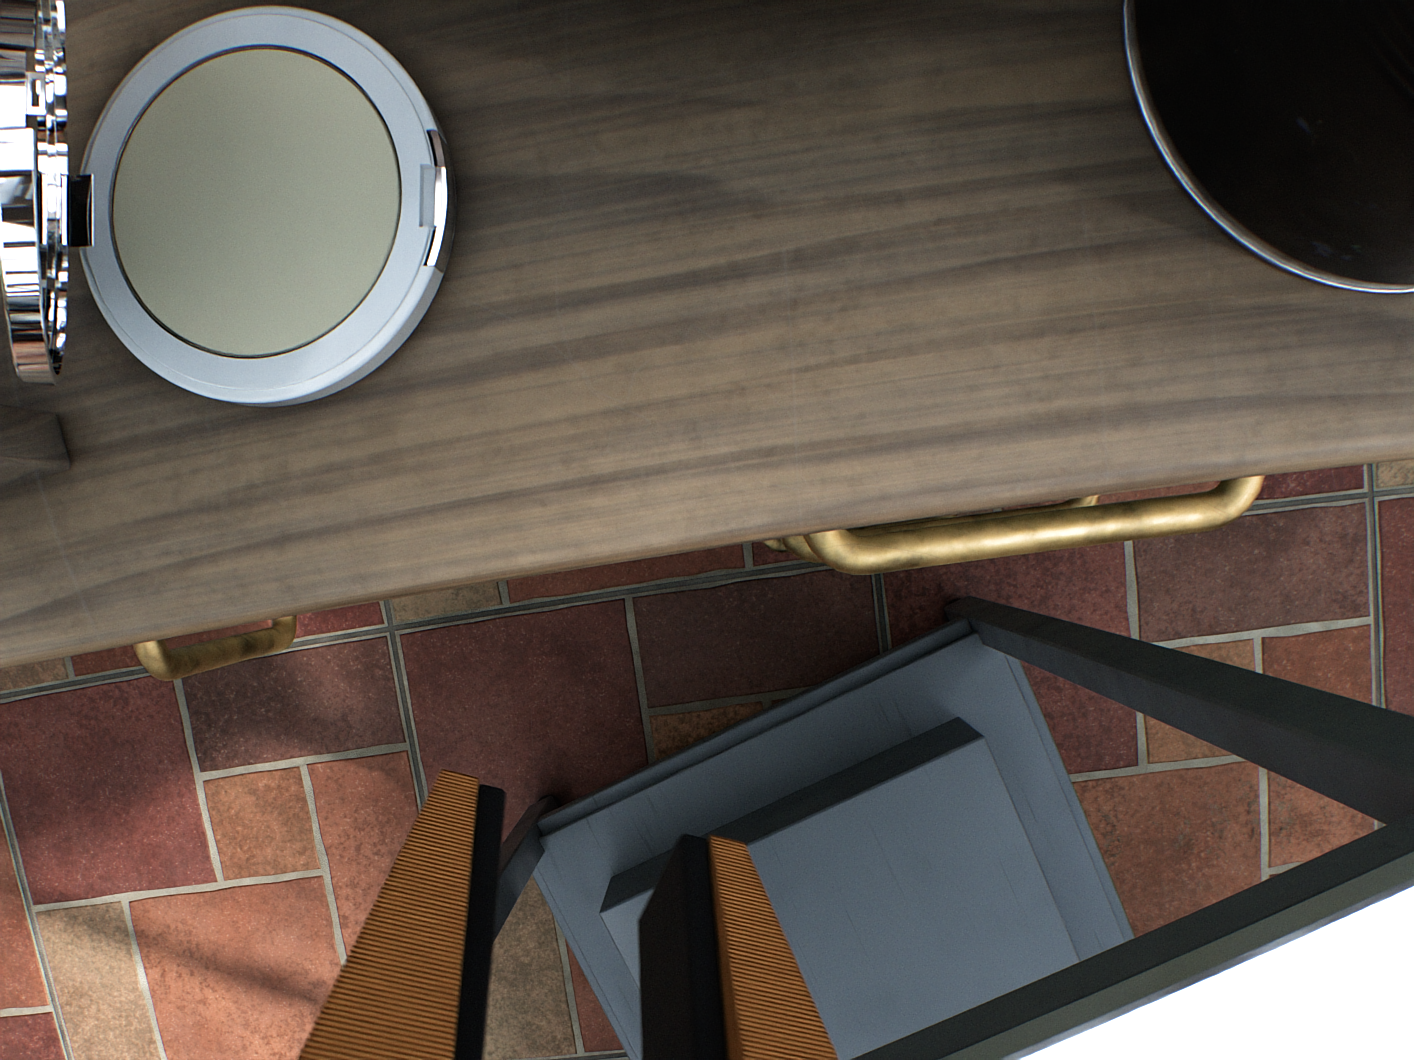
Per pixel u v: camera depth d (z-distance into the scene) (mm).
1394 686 1064
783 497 238
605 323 234
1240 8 165
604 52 221
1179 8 182
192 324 231
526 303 234
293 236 225
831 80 218
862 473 235
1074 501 476
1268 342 220
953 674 964
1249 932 292
